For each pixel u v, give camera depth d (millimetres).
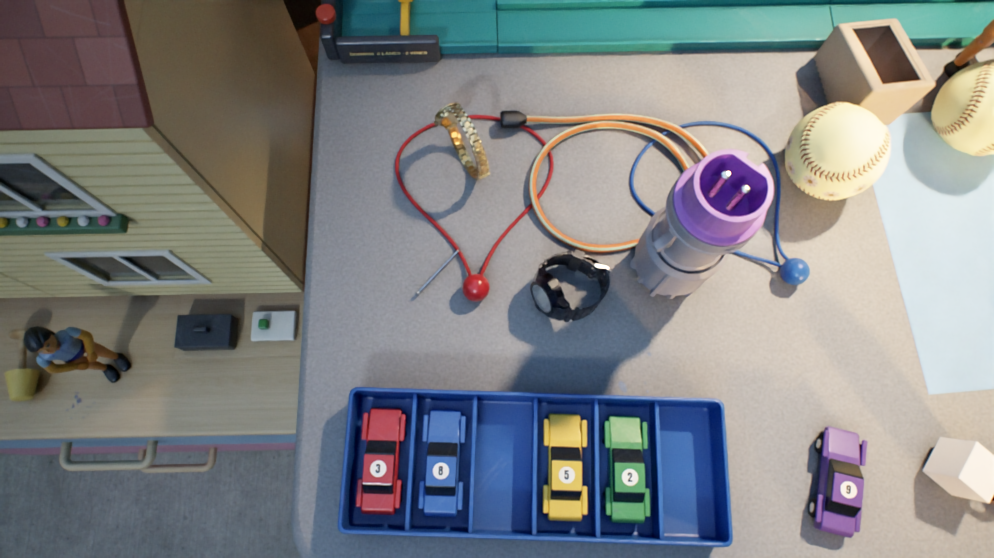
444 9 615
